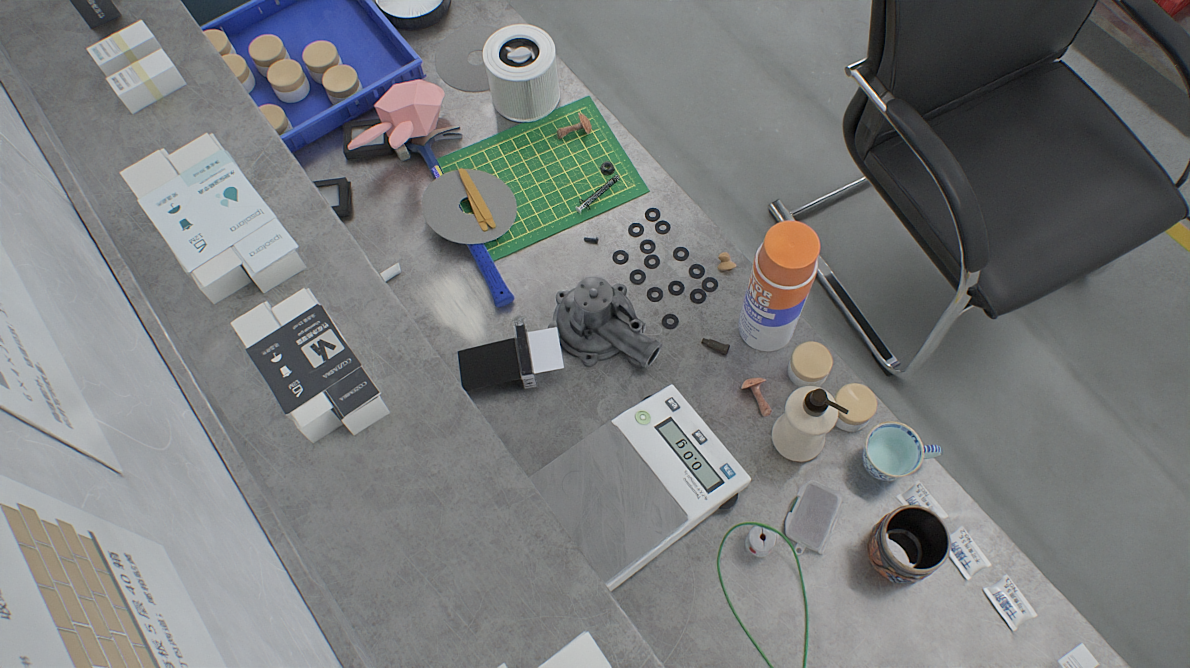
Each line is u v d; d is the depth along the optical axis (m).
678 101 2.486
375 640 0.741
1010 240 1.735
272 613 0.610
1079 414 2.085
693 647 1.178
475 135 1.530
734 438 1.297
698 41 2.574
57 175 0.893
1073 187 1.778
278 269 0.864
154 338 0.816
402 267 1.425
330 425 0.806
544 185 1.482
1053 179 1.785
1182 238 2.274
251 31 1.627
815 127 2.440
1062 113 1.856
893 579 1.183
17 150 0.801
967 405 2.100
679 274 1.411
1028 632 1.179
